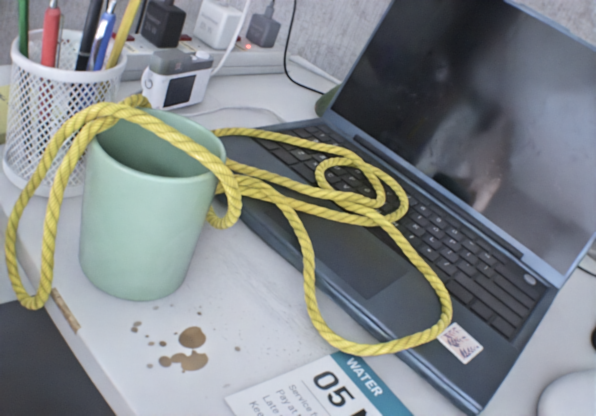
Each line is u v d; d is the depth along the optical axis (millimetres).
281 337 316
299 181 450
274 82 683
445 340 337
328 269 362
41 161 278
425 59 529
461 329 353
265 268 366
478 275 427
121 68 331
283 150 491
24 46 307
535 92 469
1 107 397
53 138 270
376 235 425
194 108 539
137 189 250
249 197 403
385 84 552
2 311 555
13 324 552
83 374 554
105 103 257
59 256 304
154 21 544
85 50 351
